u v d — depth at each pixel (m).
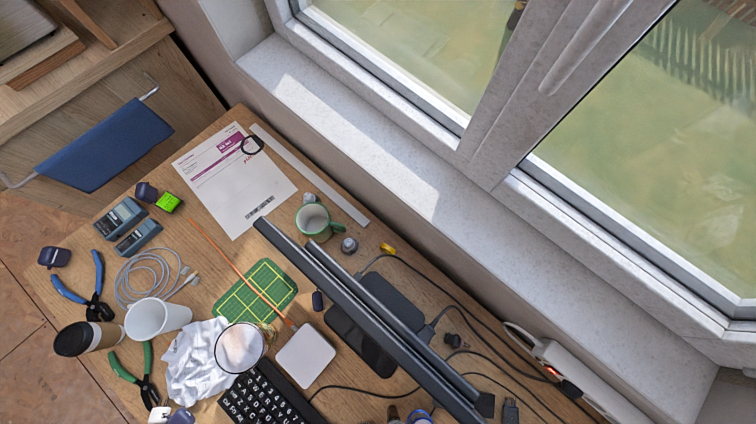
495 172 0.478
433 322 0.576
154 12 0.747
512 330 0.732
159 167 0.801
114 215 0.728
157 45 0.812
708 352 0.450
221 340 0.531
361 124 0.624
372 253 0.741
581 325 0.509
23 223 1.506
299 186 0.793
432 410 0.637
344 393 0.645
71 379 1.297
